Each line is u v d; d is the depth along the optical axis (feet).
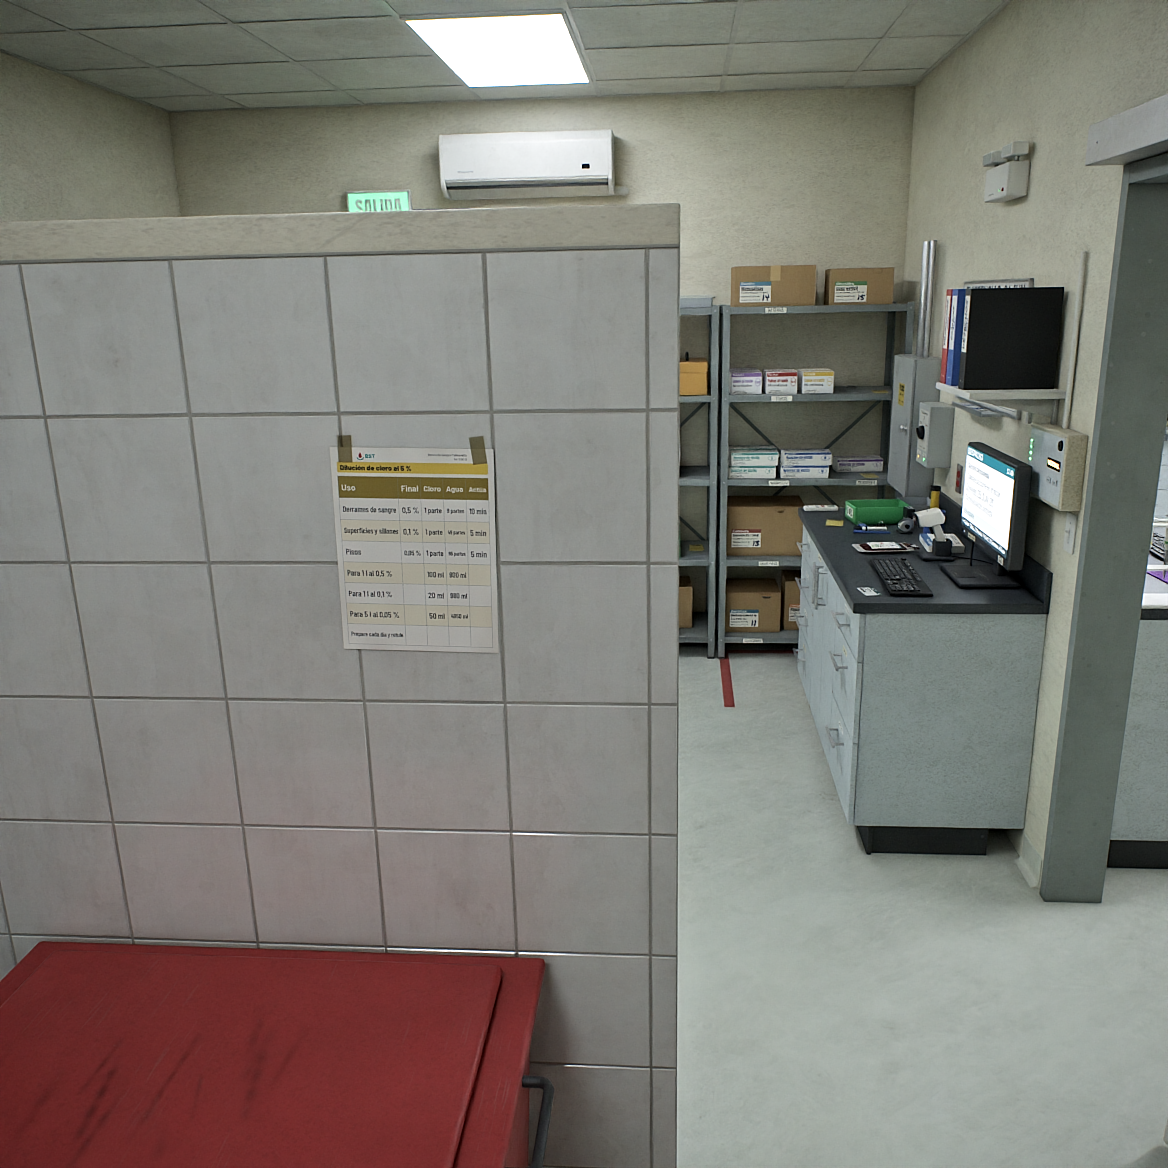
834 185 16.566
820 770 13.208
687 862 11.120
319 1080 4.028
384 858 4.826
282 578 4.473
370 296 4.106
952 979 9.139
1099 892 10.193
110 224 4.127
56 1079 4.058
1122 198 8.504
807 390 16.174
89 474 4.410
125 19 11.563
